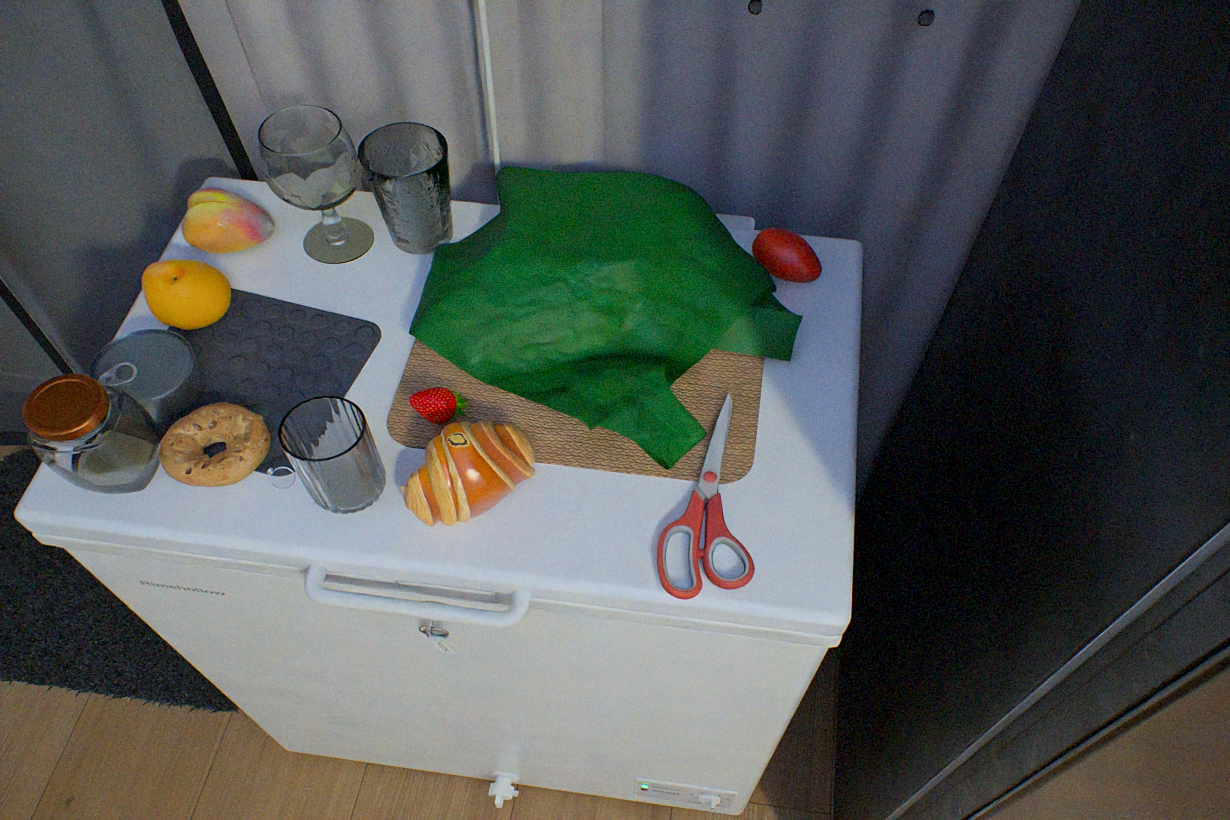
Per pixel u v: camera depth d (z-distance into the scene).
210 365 0.945
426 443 0.896
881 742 1.214
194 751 1.569
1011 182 0.984
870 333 1.310
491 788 1.463
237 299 0.992
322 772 1.550
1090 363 0.712
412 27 1.012
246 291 1.003
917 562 1.157
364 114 1.122
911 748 1.065
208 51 1.061
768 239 0.983
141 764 1.557
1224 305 0.534
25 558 1.738
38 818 1.512
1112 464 0.650
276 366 0.945
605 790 1.476
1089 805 0.728
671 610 0.829
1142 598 0.586
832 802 1.525
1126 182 0.692
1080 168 0.790
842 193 1.111
